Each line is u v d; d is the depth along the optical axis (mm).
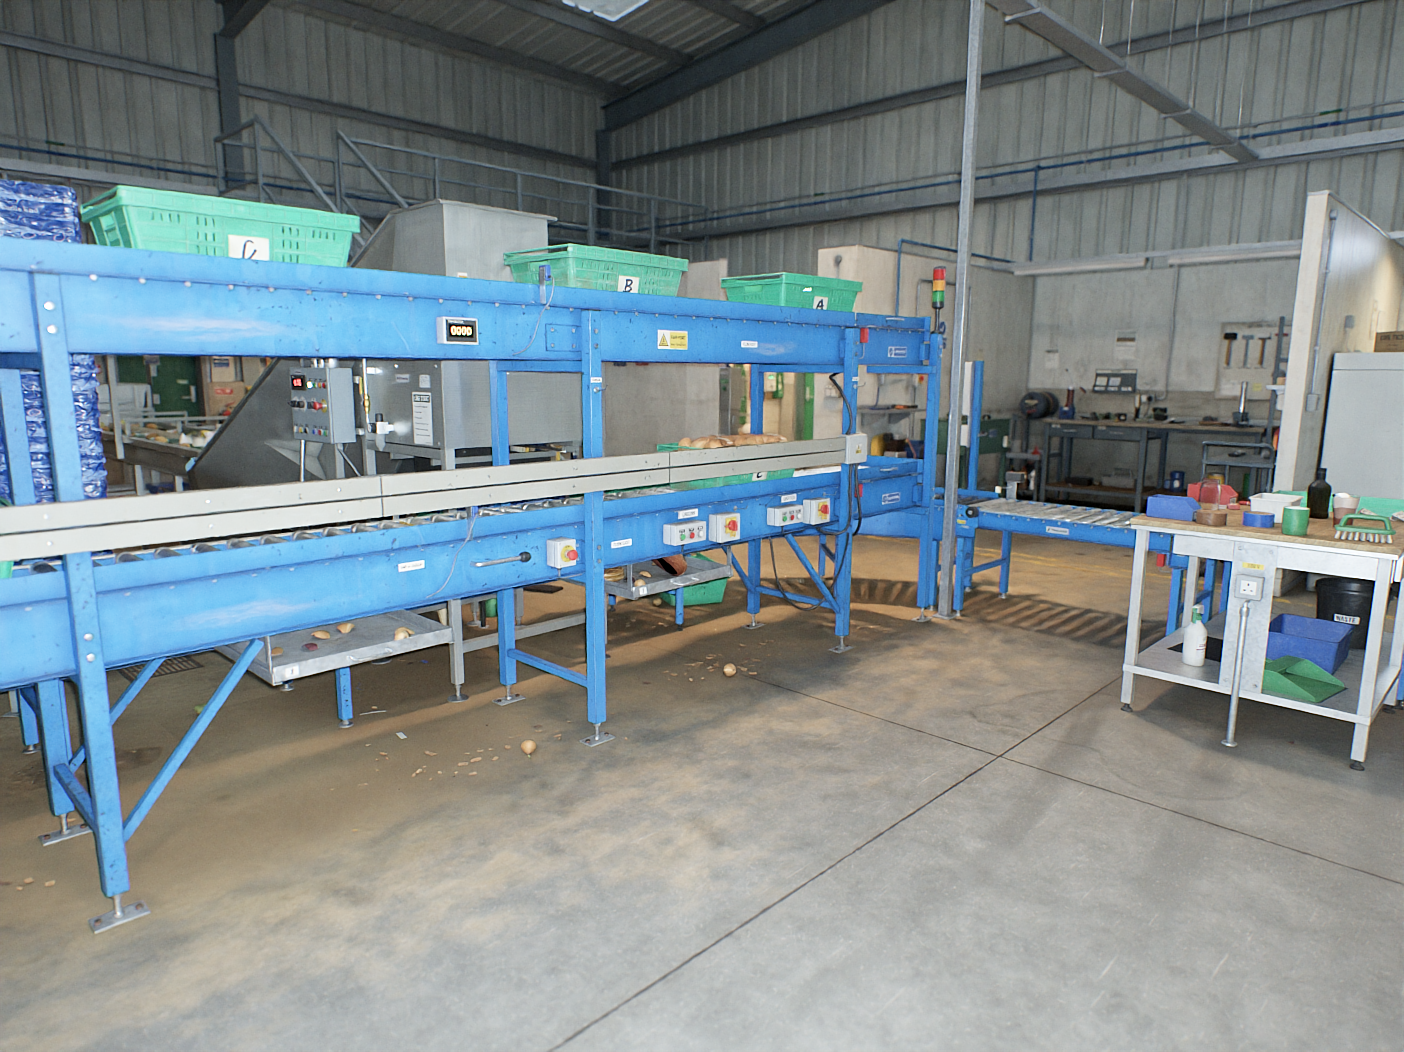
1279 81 8125
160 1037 1852
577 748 3278
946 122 10350
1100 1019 1921
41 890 2367
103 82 9493
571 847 2599
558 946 2152
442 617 4742
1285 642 3599
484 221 3765
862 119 11123
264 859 2525
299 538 2900
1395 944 2180
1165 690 3917
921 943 2172
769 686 3935
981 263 10260
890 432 7865
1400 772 3124
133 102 9697
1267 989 2018
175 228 2255
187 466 4752
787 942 2173
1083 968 2085
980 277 8938
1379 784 3031
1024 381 9942
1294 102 8043
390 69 11649
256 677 4008
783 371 4485
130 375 10057
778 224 11991
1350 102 7767
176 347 2239
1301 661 3497
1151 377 9092
